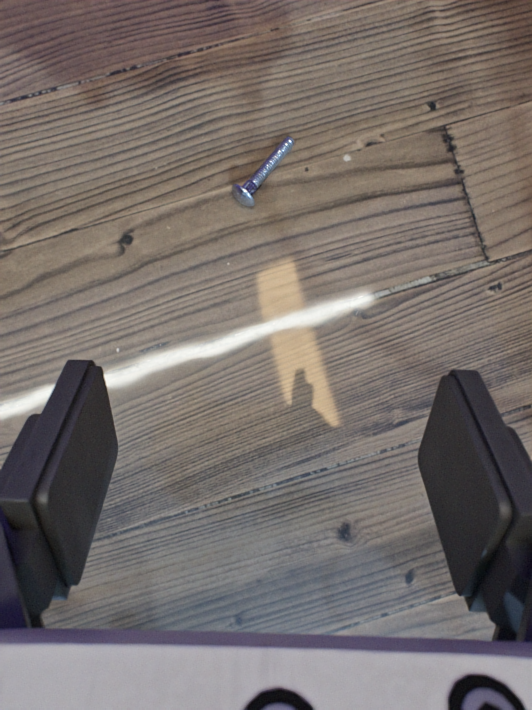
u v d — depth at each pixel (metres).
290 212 0.274
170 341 0.270
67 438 0.098
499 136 0.279
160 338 0.270
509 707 0.052
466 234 0.276
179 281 0.271
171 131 0.274
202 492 0.268
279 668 0.055
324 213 0.275
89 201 0.272
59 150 0.272
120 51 0.275
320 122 0.276
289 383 0.271
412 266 0.275
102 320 0.270
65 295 0.269
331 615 0.267
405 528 0.270
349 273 0.274
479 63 0.280
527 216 0.278
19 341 0.268
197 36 0.276
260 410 0.270
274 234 0.274
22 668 0.055
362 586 0.268
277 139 0.276
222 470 0.268
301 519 0.269
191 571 0.266
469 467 0.101
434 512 0.120
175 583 0.266
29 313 0.269
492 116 0.279
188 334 0.271
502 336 0.275
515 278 0.276
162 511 0.267
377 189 0.276
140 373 0.269
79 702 0.052
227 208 0.273
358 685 0.054
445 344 0.274
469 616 0.269
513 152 0.279
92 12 0.275
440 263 0.276
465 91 0.279
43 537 0.092
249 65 0.277
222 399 0.270
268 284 0.273
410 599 0.269
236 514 0.268
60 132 0.272
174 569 0.266
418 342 0.274
